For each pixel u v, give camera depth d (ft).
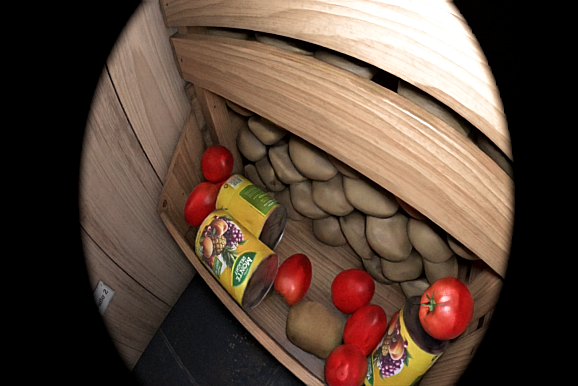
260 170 1.317
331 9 0.376
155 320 1.494
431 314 0.573
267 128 1.038
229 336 1.539
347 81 0.469
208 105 1.103
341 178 1.008
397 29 0.319
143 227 1.182
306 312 1.001
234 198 1.155
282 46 0.661
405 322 0.654
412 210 0.707
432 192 0.474
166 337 1.513
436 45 0.284
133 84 0.820
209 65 0.778
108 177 0.859
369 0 0.316
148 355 1.409
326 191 1.003
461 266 1.095
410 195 0.532
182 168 1.233
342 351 0.743
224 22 0.579
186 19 0.676
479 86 0.259
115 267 1.032
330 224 1.225
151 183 1.147
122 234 1.040
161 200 1.181
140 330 1.348
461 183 0.397
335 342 0.933
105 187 0.855
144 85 0.881
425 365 0.576
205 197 1.178
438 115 0.456
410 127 0.425
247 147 1.213
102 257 0.919
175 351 1.458
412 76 0.356
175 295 1.647
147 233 1.225
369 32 0.360
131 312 1.228
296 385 1.340
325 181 1.014
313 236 1.362
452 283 0.566
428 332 0.580
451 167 0.399
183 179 1.269
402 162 0.493
